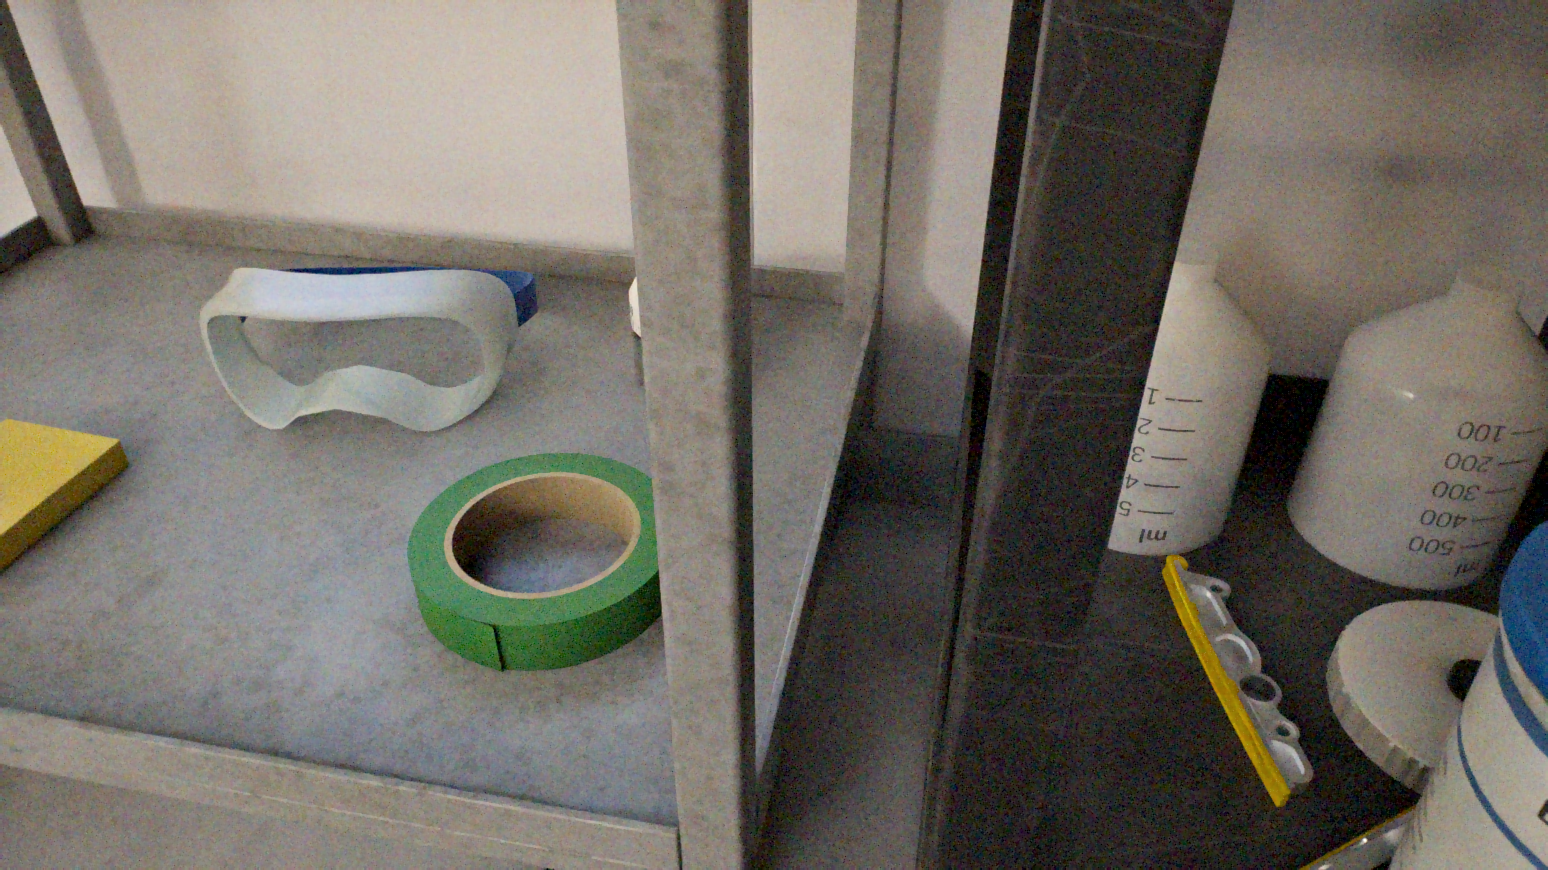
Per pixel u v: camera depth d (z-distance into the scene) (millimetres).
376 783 374
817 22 632
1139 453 498
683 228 231
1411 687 440
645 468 549
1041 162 148
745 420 270
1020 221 155
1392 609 476
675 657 308
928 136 658
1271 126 617
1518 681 272
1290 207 641
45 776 615
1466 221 626
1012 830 229
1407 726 424
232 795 396
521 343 646
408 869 570
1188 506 512
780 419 584
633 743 413
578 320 668
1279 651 478
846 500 816
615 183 715
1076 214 151
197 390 605
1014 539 185
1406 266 648
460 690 433
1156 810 413
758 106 668
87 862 572
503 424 580
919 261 706
